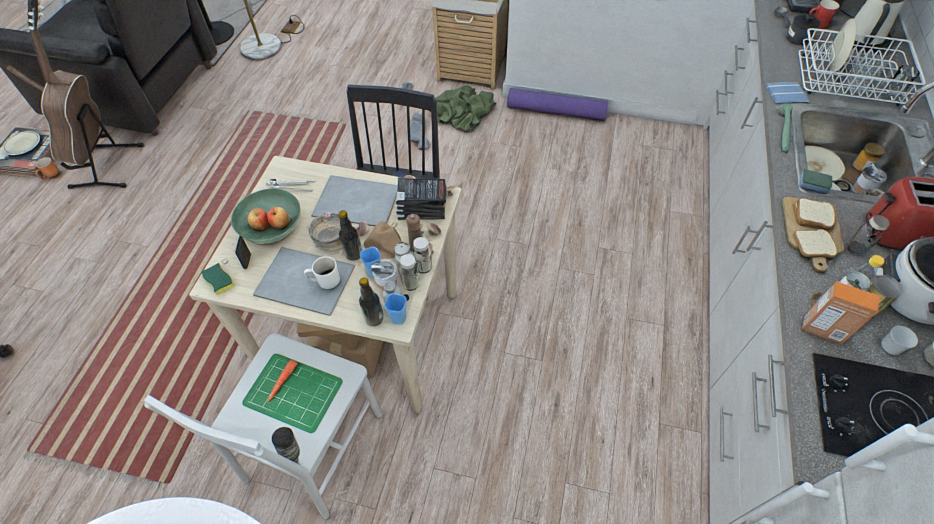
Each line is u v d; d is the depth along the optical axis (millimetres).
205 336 2733
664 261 2973
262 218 2112
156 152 3465
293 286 2010
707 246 3028
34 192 3284
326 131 3555
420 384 2590
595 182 3298
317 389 2095
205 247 3041
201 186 3295
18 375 2630
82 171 3377
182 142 3514
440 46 3626
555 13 3218
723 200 2794
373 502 2300
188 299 2854
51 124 2969
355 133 2608
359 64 3950
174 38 3466
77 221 3157
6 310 2830
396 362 2654
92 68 3099
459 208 3192
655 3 3042
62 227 3133
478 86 3804
